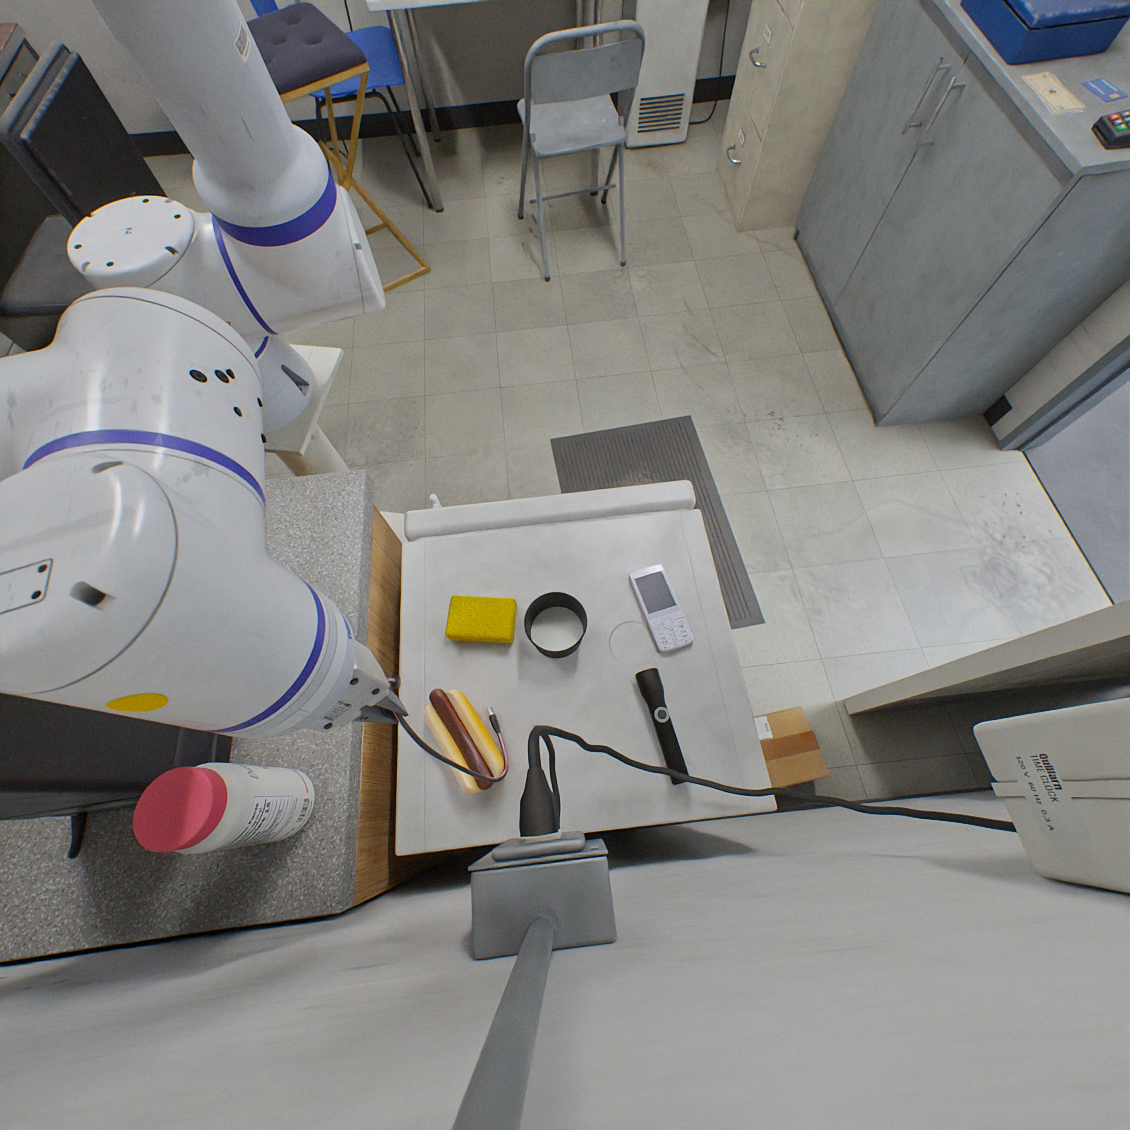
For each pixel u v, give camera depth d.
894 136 1.663
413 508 1.850
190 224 0.679
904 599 1.647
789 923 0.361
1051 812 0.385
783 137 2.057
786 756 1.359
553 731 0.502
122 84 2.518
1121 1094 0.160
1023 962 0.259
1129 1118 0.150
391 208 2.546
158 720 0.254
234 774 0.498
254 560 0.262
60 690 0.201
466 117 2.752
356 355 2.161
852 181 1.882
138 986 0.415
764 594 1.670
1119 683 1.416
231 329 0.321
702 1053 0.204
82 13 2.307
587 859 0.380
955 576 1.672
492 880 0.377
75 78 1.439
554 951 0.359
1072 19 1.224
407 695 0.743
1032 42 1.253
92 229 0.677
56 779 0.424
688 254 2.337
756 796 0.642
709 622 0.771
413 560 0.830
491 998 0.287
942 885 0.422
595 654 0.757
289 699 0.292
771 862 0.611
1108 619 0.772
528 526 0.866
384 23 2.412
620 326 2.175
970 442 1.876
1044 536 1.717
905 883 0.441
